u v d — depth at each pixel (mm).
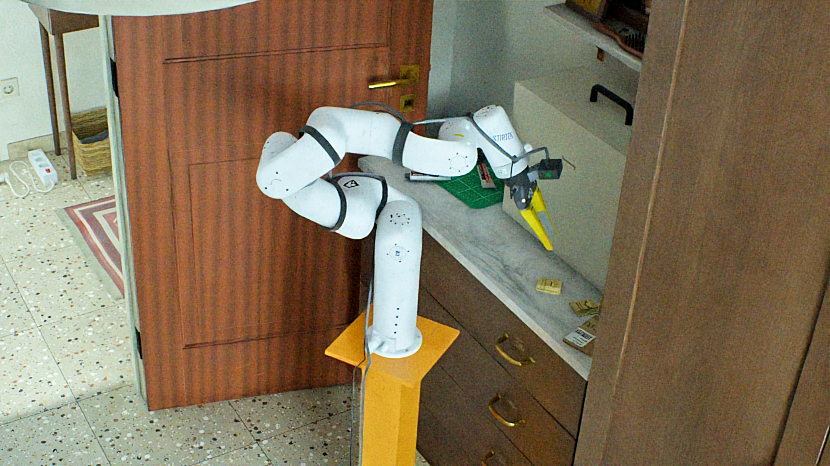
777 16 1560
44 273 4002
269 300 3352
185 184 3083
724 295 1791
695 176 1782
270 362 3468
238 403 3506
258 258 3265
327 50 2979
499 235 2775
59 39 4196
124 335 3746
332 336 3478
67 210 4318
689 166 1788
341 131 2280
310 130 2261
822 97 1527
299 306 3392
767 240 1682
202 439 3370
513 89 3206
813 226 1597
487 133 2307
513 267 2668
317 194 2392
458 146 2277
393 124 2312
